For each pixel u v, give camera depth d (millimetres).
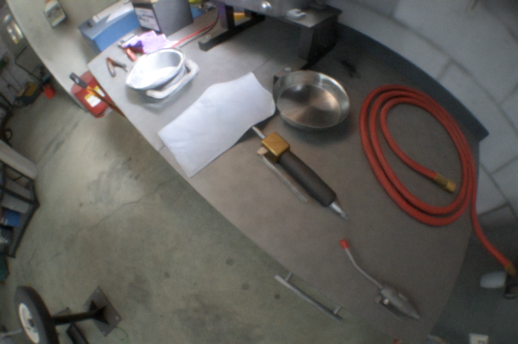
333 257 270
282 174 303
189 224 1139
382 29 406
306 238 284
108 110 1505
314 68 441
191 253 1066
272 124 370
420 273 244
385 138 350
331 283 253
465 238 257
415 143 353
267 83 417
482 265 293
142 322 852
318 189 288
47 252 962
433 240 266
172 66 449
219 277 1010
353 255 269
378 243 274
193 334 849
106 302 872
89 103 1331
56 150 1395
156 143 357
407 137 359
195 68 361
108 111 1500
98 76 474
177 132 351
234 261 1050
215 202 309
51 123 1572
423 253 259
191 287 979
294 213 300
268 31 520
